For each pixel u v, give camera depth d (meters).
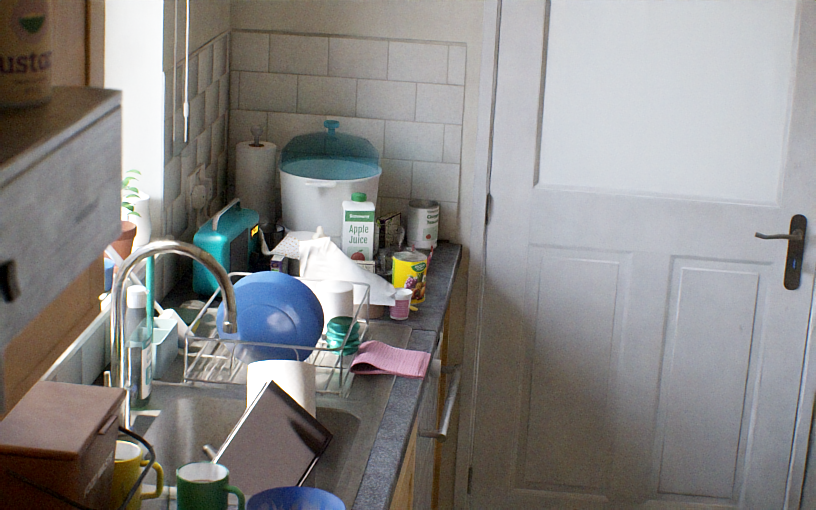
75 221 1.250
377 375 3.160
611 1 3.914
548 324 4.151
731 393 4.146
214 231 3.528
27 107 1.266
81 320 1.875
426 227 4.004
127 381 2.856
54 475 2.205
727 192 4.014
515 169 4.044
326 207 3.799
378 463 2.758
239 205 3.695
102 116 1.305
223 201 4.100
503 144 4.030
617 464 4.236
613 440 4.221
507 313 4.153
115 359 2.775
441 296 3.666
